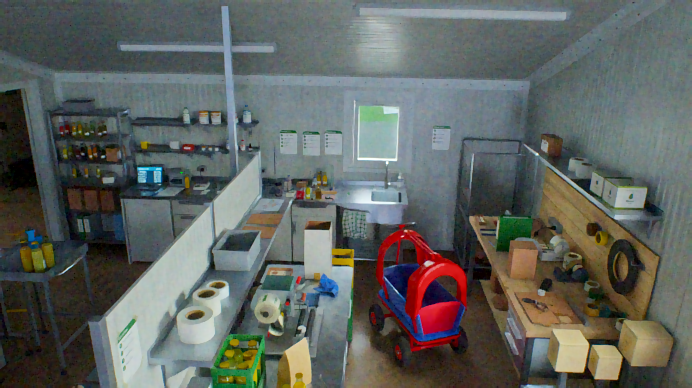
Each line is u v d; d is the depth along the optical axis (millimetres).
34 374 4110
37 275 3821
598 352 2983
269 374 2818
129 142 6274
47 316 4947
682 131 2876
